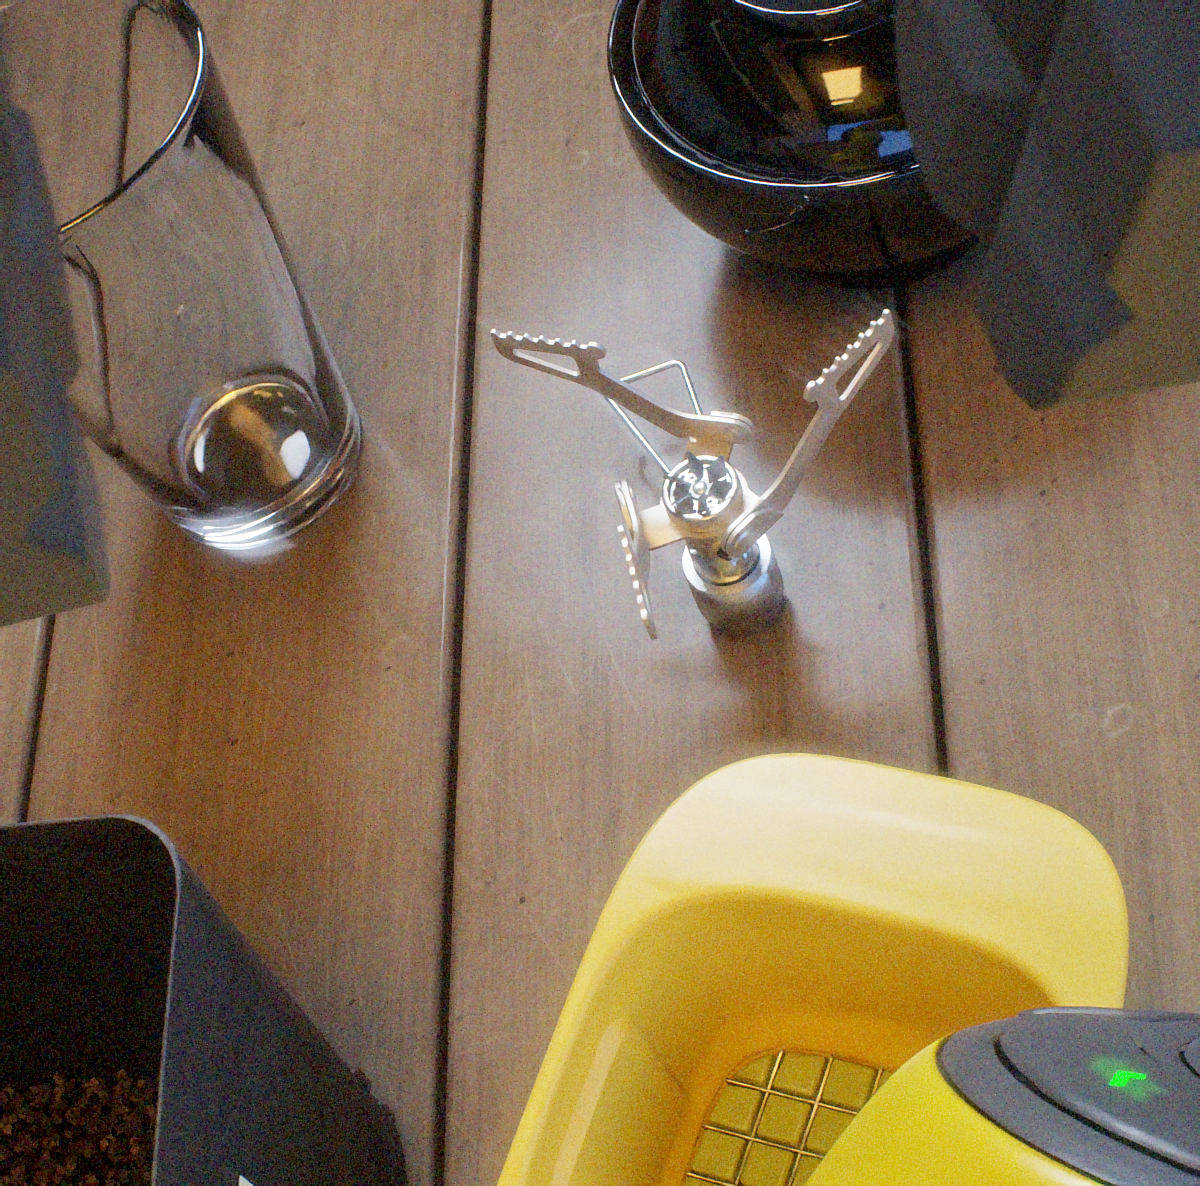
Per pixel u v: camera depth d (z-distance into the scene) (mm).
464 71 666
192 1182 354
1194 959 464
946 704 513
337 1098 438
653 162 535
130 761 563
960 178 76
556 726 536
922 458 551
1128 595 515
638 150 541
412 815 533
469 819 529
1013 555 528
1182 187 59
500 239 625
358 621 567
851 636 528
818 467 556
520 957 506
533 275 614
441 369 605
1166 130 58
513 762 534
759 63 509
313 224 647
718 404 574
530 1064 491
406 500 584
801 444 482
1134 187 60
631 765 525
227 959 384
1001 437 547
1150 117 58
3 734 578
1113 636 510
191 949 367
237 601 581
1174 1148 136
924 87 76
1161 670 502
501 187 635
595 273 609
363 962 516
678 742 525
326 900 527
